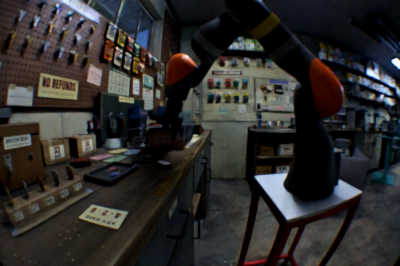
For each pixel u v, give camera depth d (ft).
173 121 2.283
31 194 0.418
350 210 1.122
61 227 0.420
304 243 2.897
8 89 0.705
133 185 1.078
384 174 3.942
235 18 1.381
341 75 7.264
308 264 2.043
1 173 0.335
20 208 0.274
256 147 6.907
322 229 3.170
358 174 2.839
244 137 8.620
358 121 6.999
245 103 8.436
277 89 7.927
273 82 8.065
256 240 3.620
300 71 1.364
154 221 0.757
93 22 2.079
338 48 6.498
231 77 8.436
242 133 8.621
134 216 0.689
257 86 8.218
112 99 2.926
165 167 1.516
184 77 2.114
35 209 0.376
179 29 8.622
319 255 2.166
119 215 0.662
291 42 1.301
